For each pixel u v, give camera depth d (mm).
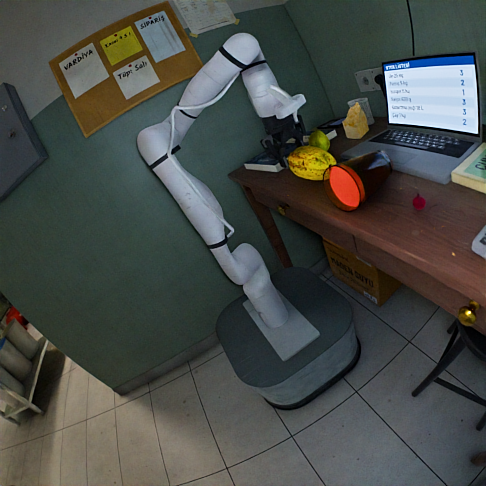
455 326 643
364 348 890
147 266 996
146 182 887
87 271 895
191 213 622
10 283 744
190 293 1117
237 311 1002
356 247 494
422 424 506
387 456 479
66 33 536
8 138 528
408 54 534
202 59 794
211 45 782
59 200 764
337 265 1195
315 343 725
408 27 458
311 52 909
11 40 432
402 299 976
